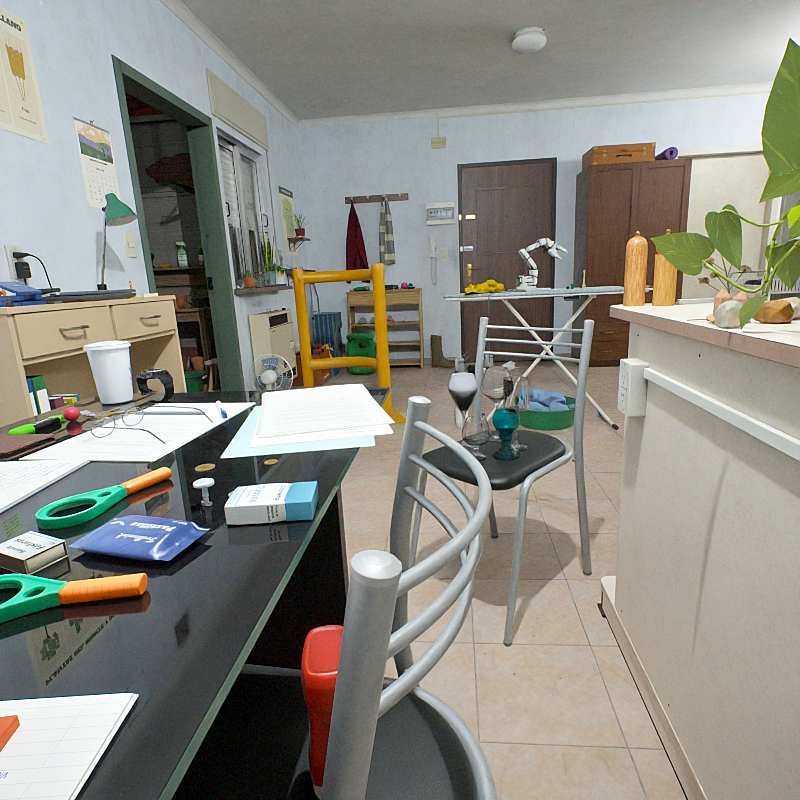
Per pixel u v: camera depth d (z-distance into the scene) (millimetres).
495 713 1190
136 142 4600
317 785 506
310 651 514
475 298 3174
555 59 4125
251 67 3995
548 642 1408
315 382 4995
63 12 2172
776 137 606
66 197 2164
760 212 5322
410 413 637
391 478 2608
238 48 3662
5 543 478
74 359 2162
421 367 5639
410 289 5427
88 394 2239
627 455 1253
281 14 3227
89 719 292
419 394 4424
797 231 705
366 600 270
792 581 641
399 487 662
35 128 2008
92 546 472
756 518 716
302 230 5156
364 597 270
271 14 3221
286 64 3971
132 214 2135
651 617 1121
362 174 5479
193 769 576
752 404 719
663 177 4744
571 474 2547
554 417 3201
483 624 1493
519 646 1398
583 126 5183
